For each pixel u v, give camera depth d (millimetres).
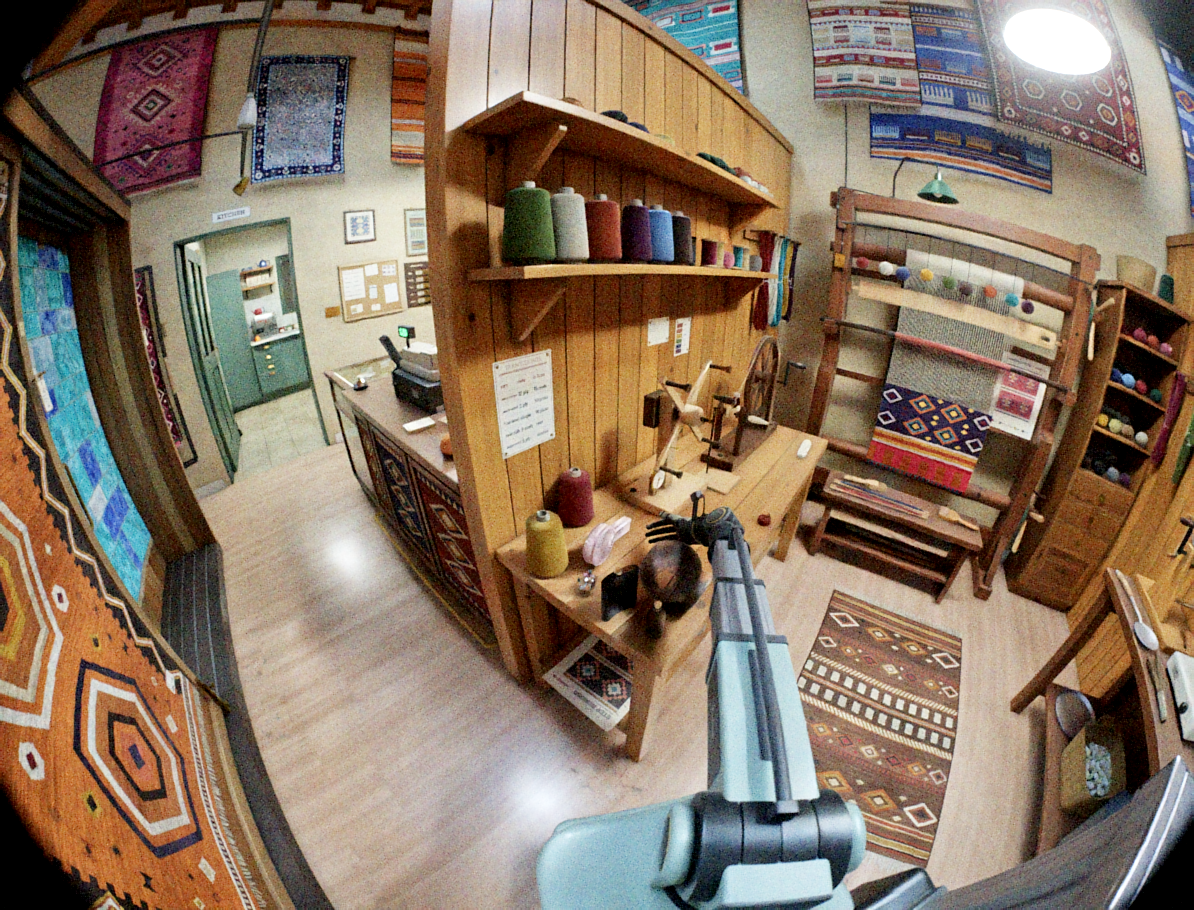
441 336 812
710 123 1195
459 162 634
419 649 1461
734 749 299
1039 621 1245
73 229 532
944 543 1978
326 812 747
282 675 1191
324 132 2131
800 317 2279
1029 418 1339
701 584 814
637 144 757
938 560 1657
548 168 792
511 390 937
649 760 1086
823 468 2302
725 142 1309
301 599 1602
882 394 1938
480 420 894
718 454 1466
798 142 1819
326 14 1517
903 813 723
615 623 831
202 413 2181
